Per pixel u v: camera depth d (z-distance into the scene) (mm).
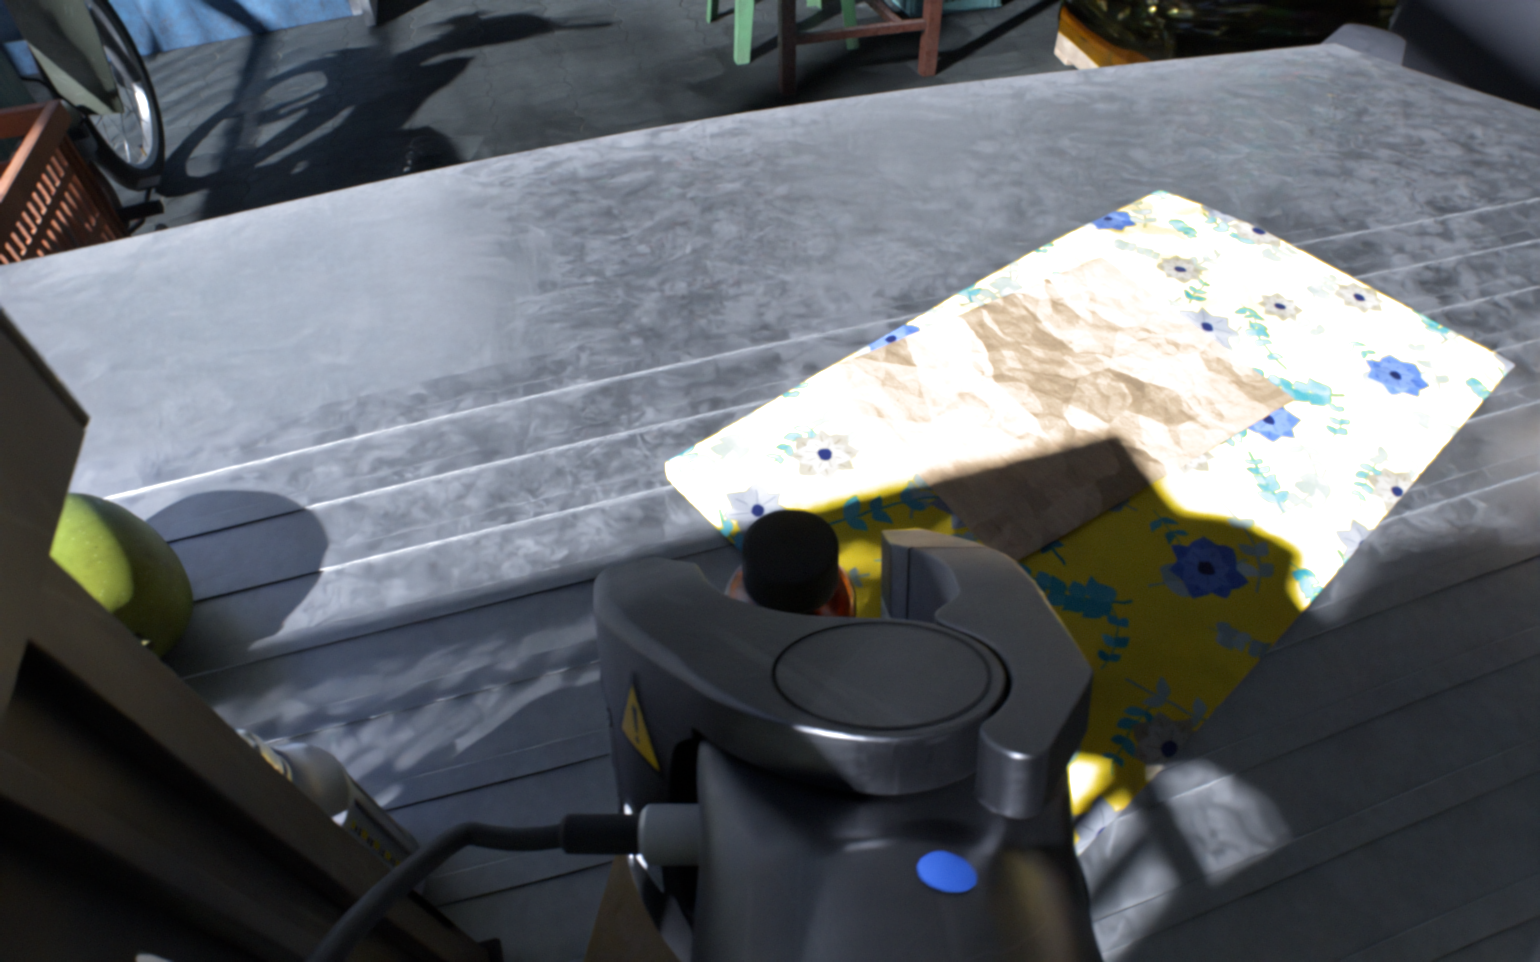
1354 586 414
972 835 129
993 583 187
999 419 485
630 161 759
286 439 493
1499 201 637
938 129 775
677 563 222
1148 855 336
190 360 564
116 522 375
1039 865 128
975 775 143
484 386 516
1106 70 894
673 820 157
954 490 453
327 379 531
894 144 752
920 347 523
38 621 105
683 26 2766
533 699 387
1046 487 454
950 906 112
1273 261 582
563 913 328
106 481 475
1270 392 496
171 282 659
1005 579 189
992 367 512
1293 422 483
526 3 2955
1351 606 405
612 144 795
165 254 702
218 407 518
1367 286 564
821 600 283
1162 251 589
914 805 137
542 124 2354
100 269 692
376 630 409
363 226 703
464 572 431
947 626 171
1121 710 374
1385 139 730
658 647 167
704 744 158
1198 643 394
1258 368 512
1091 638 398
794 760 142
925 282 570
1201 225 612
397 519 453
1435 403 491
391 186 765
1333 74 871
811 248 612
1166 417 485
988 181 684
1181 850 337
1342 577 417
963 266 582
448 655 401
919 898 113
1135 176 682
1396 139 730
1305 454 467
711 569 430
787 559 275
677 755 171
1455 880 323
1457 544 428
